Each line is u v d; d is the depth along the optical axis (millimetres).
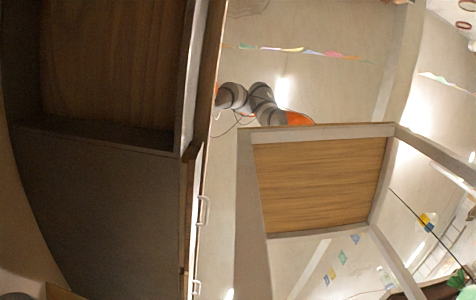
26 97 445
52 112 526
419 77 2083
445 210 2917
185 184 458
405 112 2272
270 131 481
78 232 528
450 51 1891
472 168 231
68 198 478
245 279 147
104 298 688
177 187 446
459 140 2368
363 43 2004
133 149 415
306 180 555
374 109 2285
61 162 436
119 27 441
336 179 553
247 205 236
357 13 1880
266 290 136
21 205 488
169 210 471
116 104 516
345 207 590
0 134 396
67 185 462
